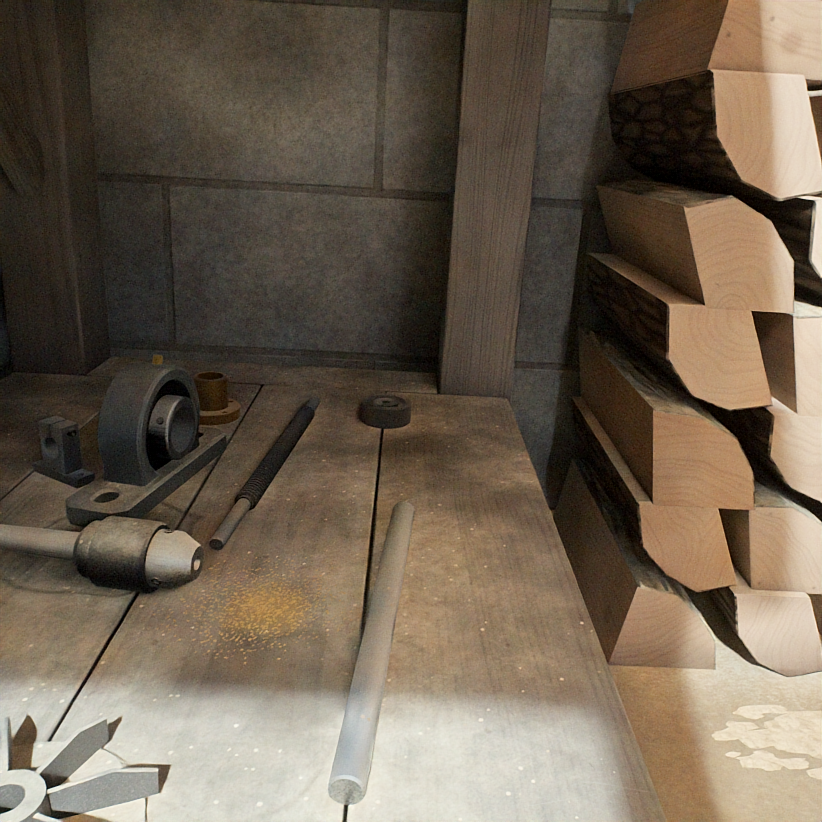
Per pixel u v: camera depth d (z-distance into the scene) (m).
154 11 0.852
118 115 0.887
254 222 0.927
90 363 0.867
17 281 0.820
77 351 0.845
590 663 0.421
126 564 0.439
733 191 0.663
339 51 0.865
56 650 0.406
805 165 0.582
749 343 0.638
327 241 0.934
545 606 0.470
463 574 0.500
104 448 0.550
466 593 0.479
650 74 0.709
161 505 0.568
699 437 0.656
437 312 0.963
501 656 0.422
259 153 0.901
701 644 0.732
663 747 0.642
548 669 0.414
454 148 0.818
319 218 0.925
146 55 0.866
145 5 0.850
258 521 0.553
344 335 0.972
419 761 0.347
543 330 0.970
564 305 0.960
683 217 0.612
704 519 0.685
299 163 0.904
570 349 0.978
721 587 0.709
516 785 0.337
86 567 0.448
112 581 0.445
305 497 0.594
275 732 0.359
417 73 0.872
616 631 0.739
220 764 0.339
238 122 0.889
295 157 0.902
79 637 0.417
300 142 0.897
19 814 0.285
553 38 0.861
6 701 0.369
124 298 0.957
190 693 0.381
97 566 0.442
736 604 0.711
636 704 0.690
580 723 0.376
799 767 0.628
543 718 0.378
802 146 0.578
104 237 0.932
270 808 0.319
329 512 0.572
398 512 0.543
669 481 0.670
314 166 0.905
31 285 0.821
